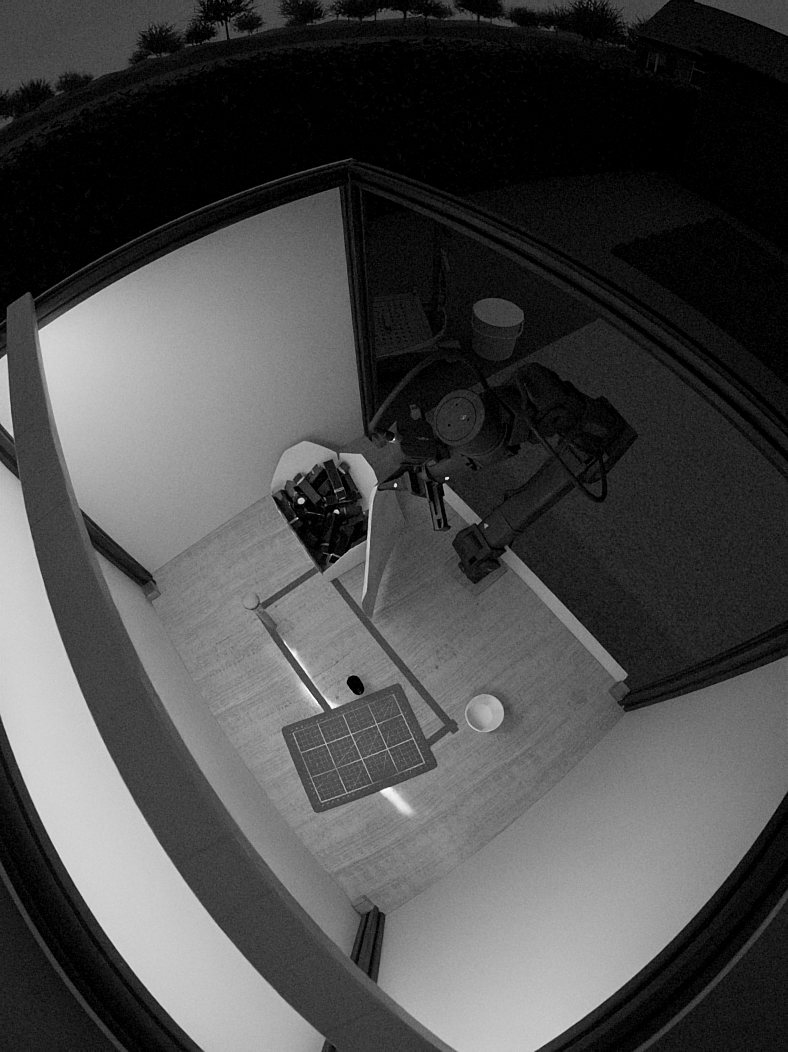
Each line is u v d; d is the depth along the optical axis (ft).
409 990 1.030
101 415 1.977
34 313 1.241
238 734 2.586
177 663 2.674
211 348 2.171
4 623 1.069
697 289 9.543
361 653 2.844
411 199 1.614
